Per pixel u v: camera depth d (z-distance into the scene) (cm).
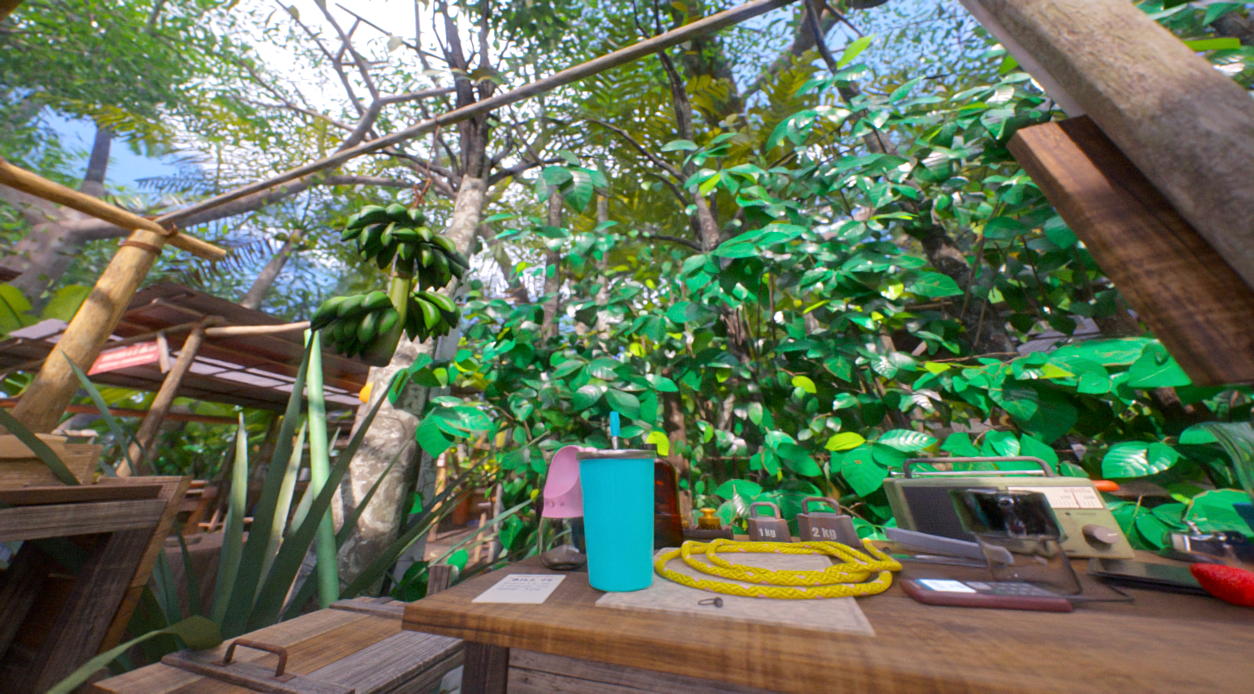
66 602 62.2
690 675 27.3
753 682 26.0
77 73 616.4
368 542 119.5
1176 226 26.7
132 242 134.7
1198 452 93.6
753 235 122.3
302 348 329.6
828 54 197.6
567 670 35.5
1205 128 24.6
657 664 28.3
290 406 94.2
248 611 99.3
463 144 223.8
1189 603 33.9
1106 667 23.8
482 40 216.3
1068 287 136.4
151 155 1229.4
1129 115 27.7
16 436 76.8
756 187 148.8
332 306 60.0
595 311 188.7
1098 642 27.1
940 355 436.6
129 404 702.4
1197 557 46.6
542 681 35.8
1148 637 27.7
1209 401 104.0
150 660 81.4
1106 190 29.2
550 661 36.3
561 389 153.3
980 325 133.6
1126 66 28.0
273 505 98.5
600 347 203.1
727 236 328.9
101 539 66.2
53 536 60.2
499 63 227.7
